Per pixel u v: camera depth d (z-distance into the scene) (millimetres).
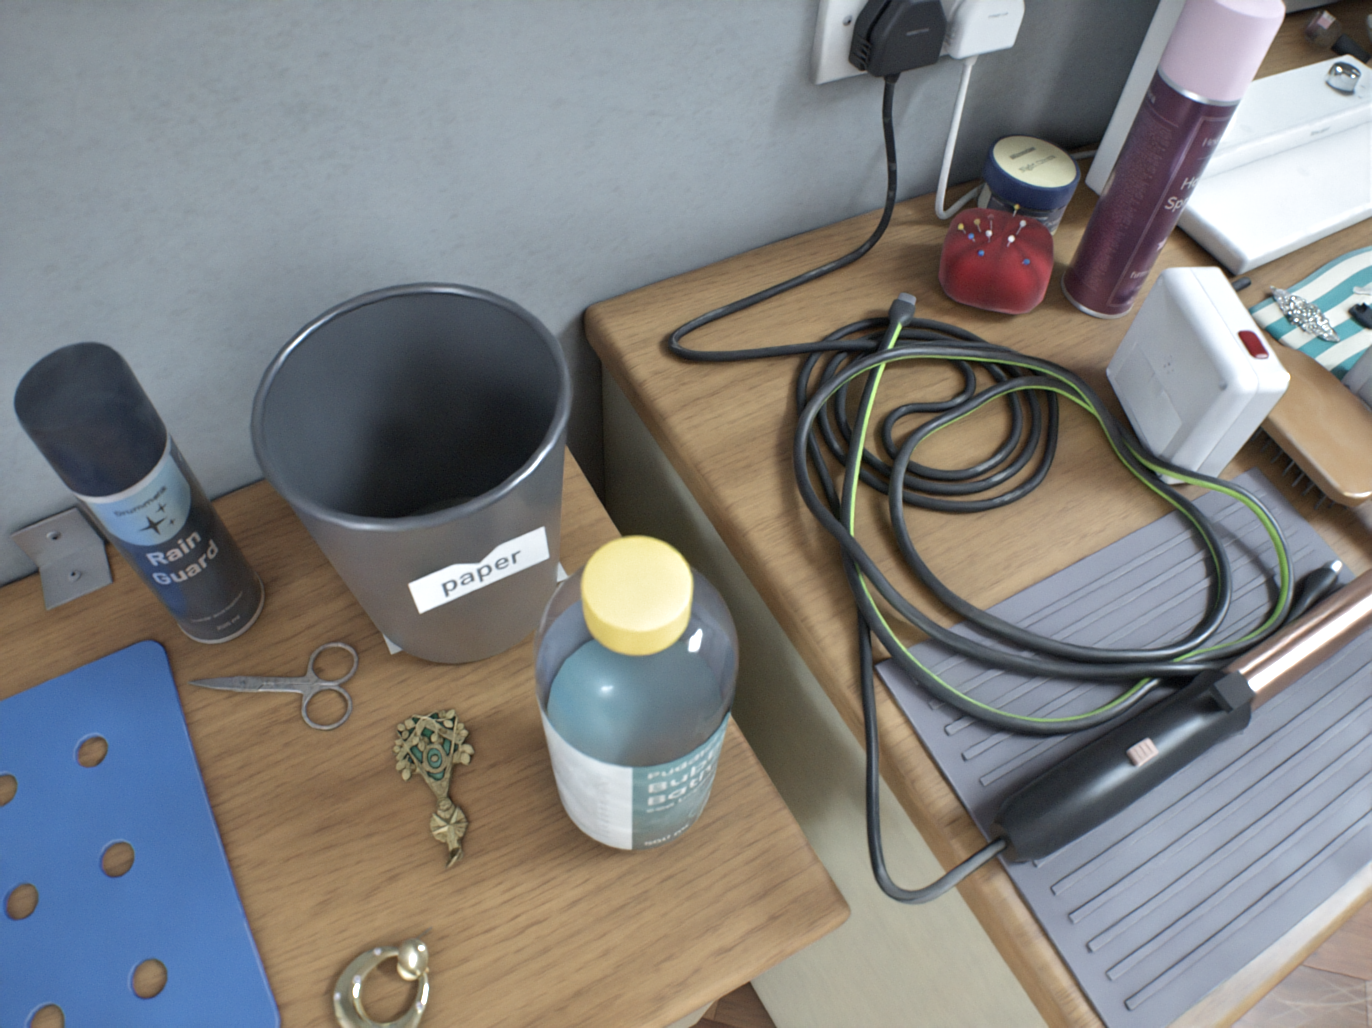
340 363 427
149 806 424
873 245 604
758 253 606
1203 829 400
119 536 391
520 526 392
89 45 322
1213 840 398
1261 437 540
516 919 411
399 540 357
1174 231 647
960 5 500
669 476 587
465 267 507
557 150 477
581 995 394
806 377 540
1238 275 625
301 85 381
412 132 427
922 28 486
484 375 456
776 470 509
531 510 390
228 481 535
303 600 496
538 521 407
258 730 454
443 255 493
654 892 421
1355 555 493
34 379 342
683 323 567
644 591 286
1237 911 380
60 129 339
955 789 411
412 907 411
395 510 513
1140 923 377
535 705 470
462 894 416
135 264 402
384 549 365
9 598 486
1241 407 455
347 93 395
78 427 334
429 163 445
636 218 543
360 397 448
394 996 389
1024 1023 424
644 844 411
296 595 498
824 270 592
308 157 409
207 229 409
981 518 497
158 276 413
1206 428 469
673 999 395
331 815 433
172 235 402
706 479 505
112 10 317
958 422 533
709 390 538
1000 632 449
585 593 285
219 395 485
